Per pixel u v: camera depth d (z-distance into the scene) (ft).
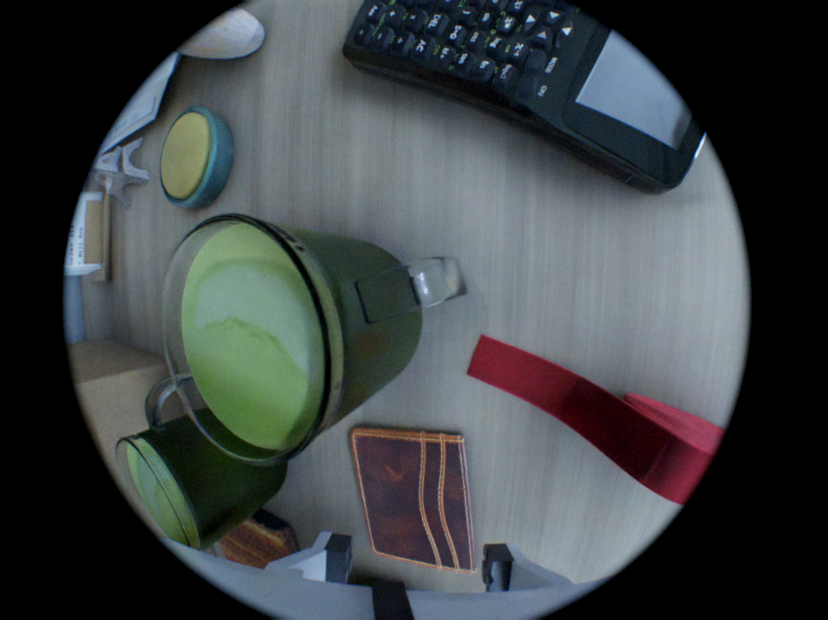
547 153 0.452
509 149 0.474
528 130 0.424
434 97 0.512
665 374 0.413
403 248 0.562
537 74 0.381
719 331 0.376
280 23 0.634
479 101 0.427
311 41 0.602
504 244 0.492
